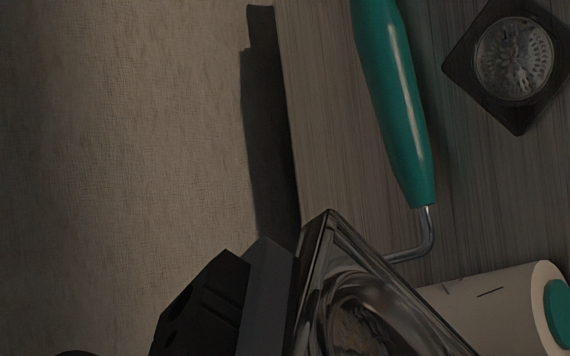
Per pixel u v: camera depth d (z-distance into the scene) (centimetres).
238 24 50.8
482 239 44.4
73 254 40.1
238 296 14.1
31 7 39.4
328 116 48.6
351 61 47.5
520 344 38.8
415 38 45.3
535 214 42.8
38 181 38.9
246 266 14.7
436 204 45.6
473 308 40.1
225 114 49.2
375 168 47.3
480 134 43.9
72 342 39.6
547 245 42.6
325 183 49.1
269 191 51.8
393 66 43.5
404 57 43.8
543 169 42.4
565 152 41.7
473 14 43.5
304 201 49.9
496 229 43.9
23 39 38.9
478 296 40.2
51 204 39.4
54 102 40.0
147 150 44.3
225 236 48.4
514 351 39.0
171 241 45.1
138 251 43.2
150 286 43.7
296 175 50.1
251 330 13.1
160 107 45.3
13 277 37.5
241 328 13.5
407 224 46.6
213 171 48.0
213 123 48.4
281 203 52.6
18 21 38.8
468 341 40.0
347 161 48.2
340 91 48.0
